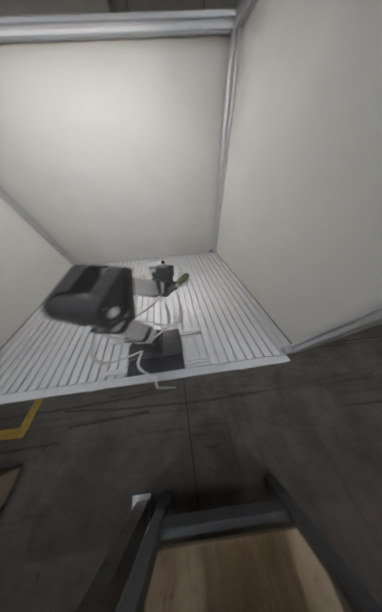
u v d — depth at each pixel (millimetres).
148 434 835
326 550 375
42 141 595
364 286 286
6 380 494
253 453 753
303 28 295
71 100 524
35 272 806
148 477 715
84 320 180
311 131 320
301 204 378
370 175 246
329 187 309
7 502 684
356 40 230
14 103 515
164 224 955
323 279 363
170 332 570
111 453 786
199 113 586
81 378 479
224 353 525
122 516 636
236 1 716
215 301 726
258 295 683
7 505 678
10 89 492
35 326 673
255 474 701
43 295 823
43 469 757
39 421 914
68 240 964
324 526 589
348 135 263
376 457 717
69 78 489
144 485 697
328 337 353
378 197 243
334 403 889
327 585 409
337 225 309
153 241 1051
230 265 944
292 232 424
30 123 555
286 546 455
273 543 460
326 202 320
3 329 612
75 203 793
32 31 411
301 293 438
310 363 1078
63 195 756
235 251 826
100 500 672
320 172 319
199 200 859
